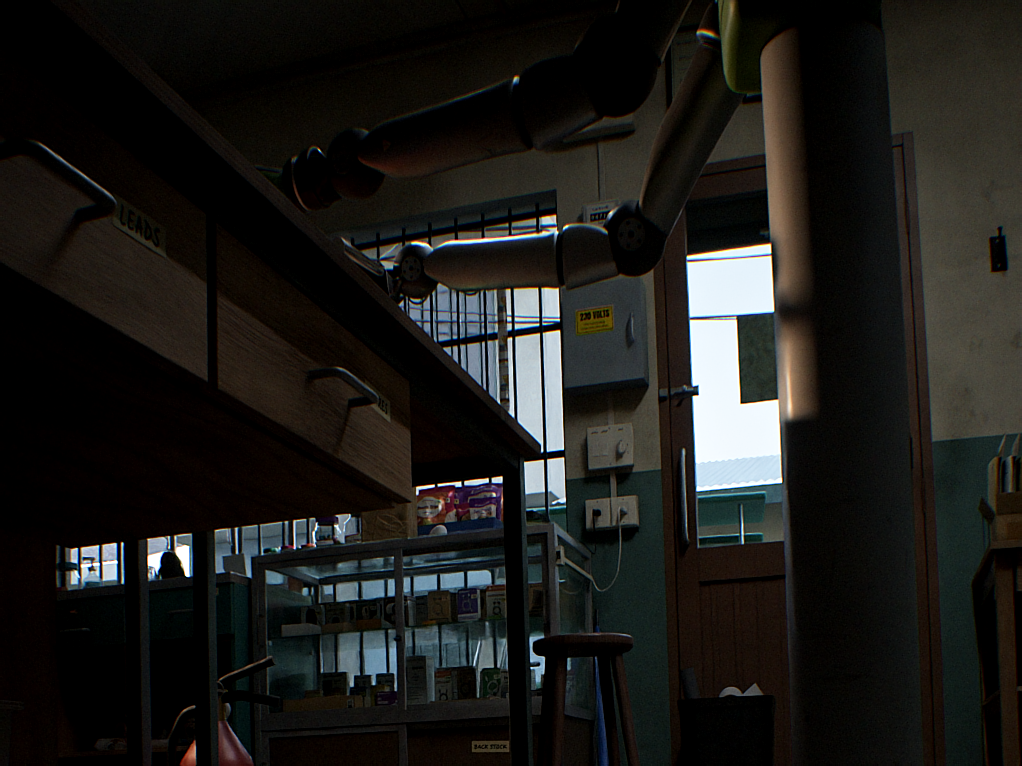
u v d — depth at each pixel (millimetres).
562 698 3413
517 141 1391
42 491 1373
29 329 906
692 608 4177
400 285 1865
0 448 1201
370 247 4646
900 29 3974
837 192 1390
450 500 4226
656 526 4215
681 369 4195
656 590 4213
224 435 1202
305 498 1469
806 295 1407
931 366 3944
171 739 2309
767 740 3717
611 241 1785
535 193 4359
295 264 1219
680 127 1730
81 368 996
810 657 1412
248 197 1097
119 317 930
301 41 4494
